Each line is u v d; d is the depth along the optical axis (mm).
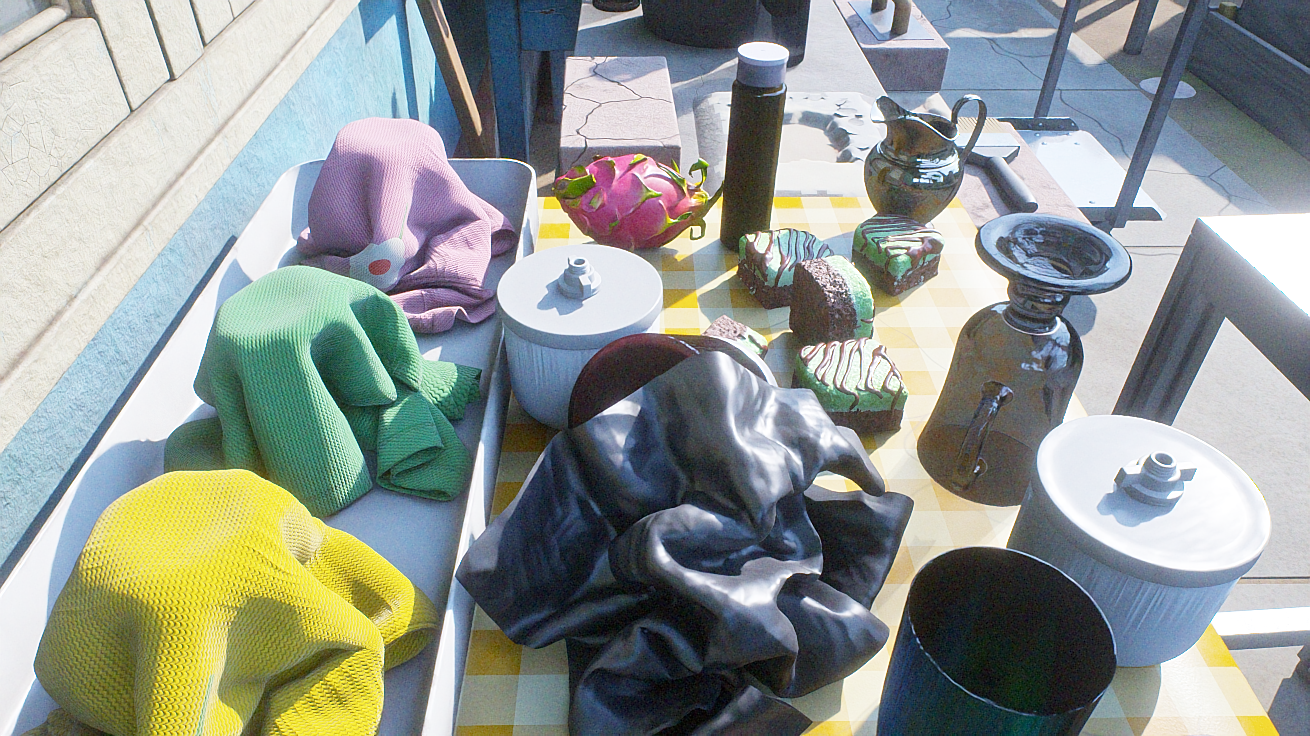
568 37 1546
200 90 596
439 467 500
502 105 1610
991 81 3037
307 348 446
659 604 413
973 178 924
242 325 448
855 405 528
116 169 500
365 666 369
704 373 409
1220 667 423
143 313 574
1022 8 3674
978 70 3117
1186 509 382
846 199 785
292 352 440
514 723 398
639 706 380
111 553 328
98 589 322
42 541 416
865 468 427
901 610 447
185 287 627
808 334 603
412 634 415
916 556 474
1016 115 2812
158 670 313
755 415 418
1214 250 771
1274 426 1676
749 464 380
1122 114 2825
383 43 1120
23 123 424
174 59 562
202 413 553
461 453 505
